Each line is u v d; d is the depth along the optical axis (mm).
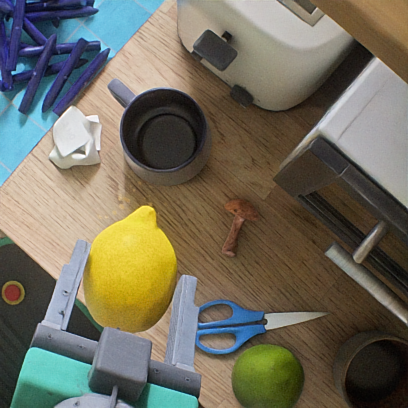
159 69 720
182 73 720
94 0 706
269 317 703
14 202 712
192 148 709
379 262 658
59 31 721
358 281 469
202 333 699
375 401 680
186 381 436
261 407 636
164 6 724
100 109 718
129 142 699
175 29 723
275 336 706
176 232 711
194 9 571
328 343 705
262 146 716
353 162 461
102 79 720
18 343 1352
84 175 714
